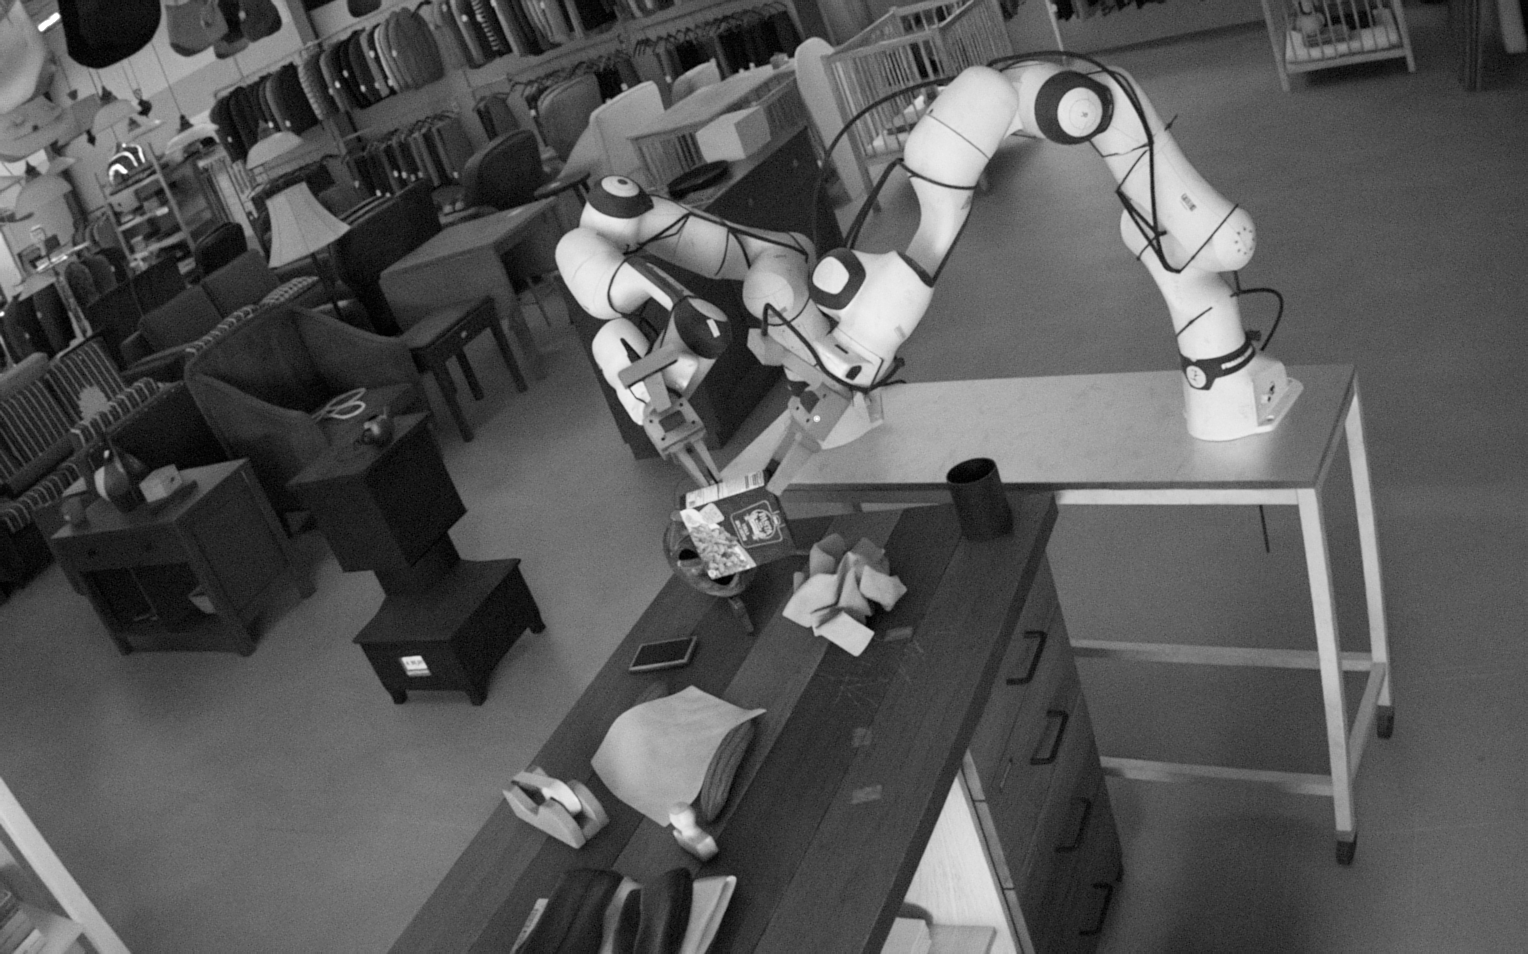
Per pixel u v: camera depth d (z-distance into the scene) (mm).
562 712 3608
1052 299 5081
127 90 13340
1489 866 1993
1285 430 1963
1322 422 1942
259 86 11718
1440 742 2314
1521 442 3070
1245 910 2164
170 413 5597
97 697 4849
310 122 11887
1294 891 2153
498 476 5441
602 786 1740
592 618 4045
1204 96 7099
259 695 4355
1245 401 1973
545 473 5281
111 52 4229
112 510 4887
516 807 1714
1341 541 3028
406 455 3693
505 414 6148
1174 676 2836
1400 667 2553
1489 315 3720
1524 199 4389
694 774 1691
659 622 2092
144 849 3645
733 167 5364
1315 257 4581
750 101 8046
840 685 1767
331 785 3651
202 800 3811
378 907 3048
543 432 5730
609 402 4955
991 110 1713
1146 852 2395
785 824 1544
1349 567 2926
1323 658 1962
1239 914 2161
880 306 1720
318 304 8884
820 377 1761
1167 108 7103
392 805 3453
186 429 5670
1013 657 1853
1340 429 1968
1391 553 2906
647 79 10748
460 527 5086
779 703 1778
